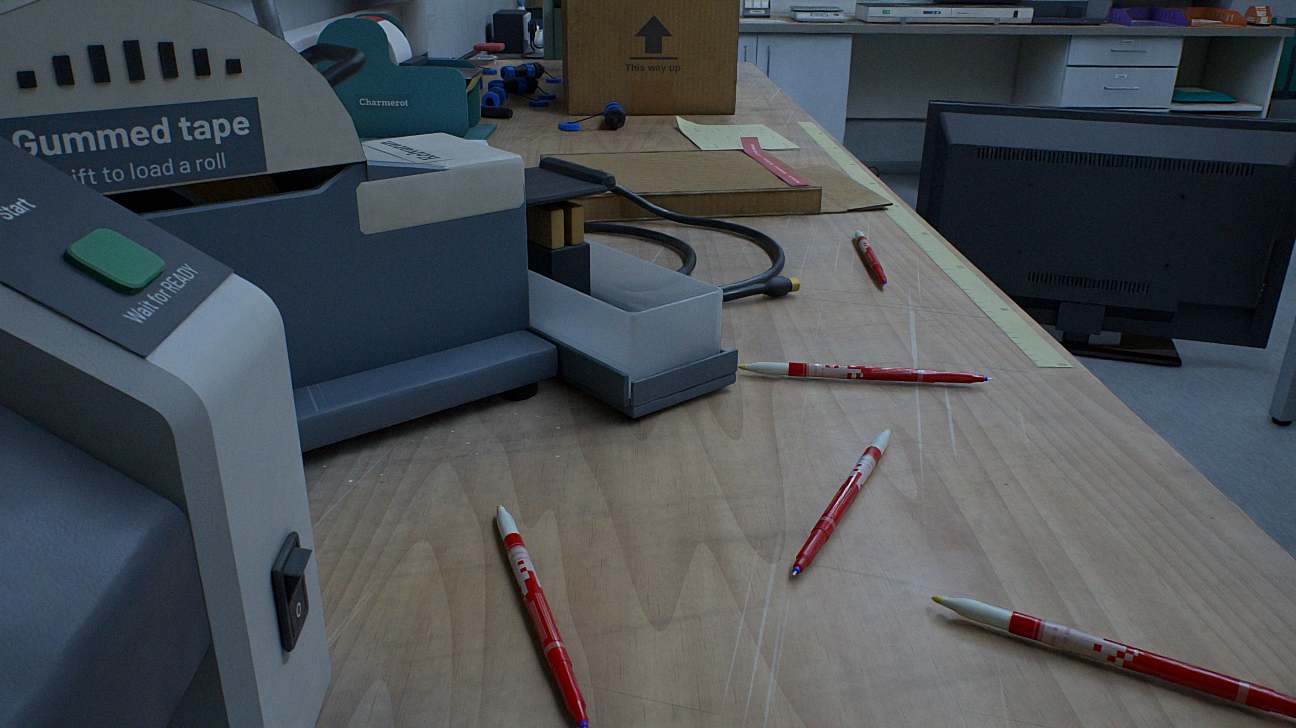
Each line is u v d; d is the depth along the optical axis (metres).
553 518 0.457
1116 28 4.470
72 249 0.231
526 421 0.548
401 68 1.244
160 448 0.221
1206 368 2.942
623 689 0.354
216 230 0.466
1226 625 0.390
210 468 0.229
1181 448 2.475
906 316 0.708
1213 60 5.069
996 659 0.370
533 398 0.576
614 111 1.366
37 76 0.401
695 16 1.445
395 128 1.273
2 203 0.233
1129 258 2.900
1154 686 0.358
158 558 0.210
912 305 0.729
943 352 0.646
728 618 0.391
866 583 0.413
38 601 0.181
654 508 0.466
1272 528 2.140
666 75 1.473
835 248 0.862
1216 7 4.747
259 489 0.259
